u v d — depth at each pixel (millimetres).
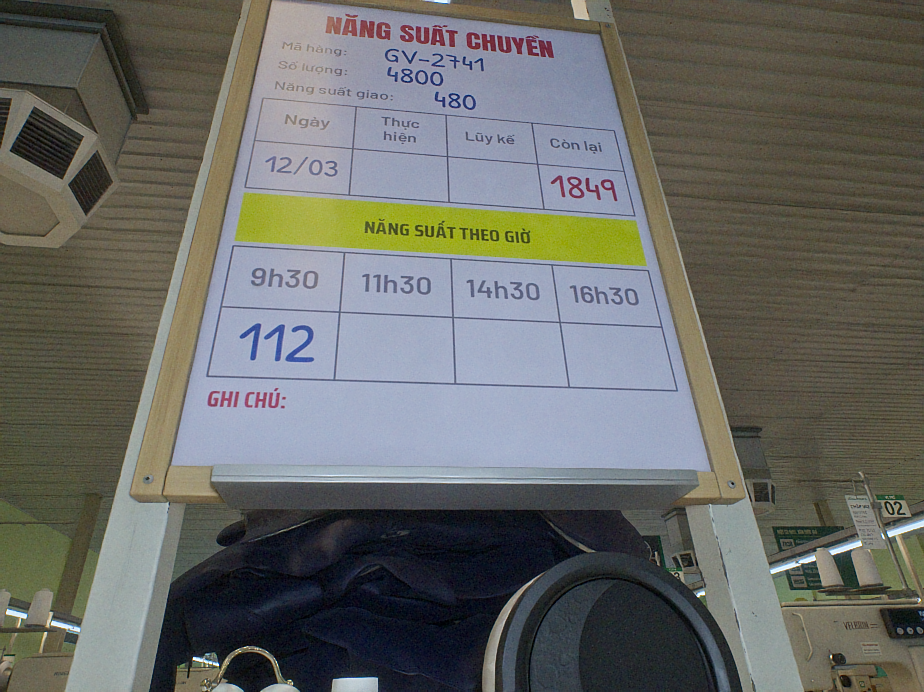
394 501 437
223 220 551
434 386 496
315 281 533
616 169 664
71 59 3718
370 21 739
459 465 465
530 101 703
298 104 645
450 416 484
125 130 4318
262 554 699
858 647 1453
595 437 493
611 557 387
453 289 549
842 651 1443
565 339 538
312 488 404
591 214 623
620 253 601
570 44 773
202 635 703
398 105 667
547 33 779
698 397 520
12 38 3740
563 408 503
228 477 386
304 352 495
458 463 465
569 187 639
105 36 3902
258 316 507
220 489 399
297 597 728
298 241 552
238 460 443
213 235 535
